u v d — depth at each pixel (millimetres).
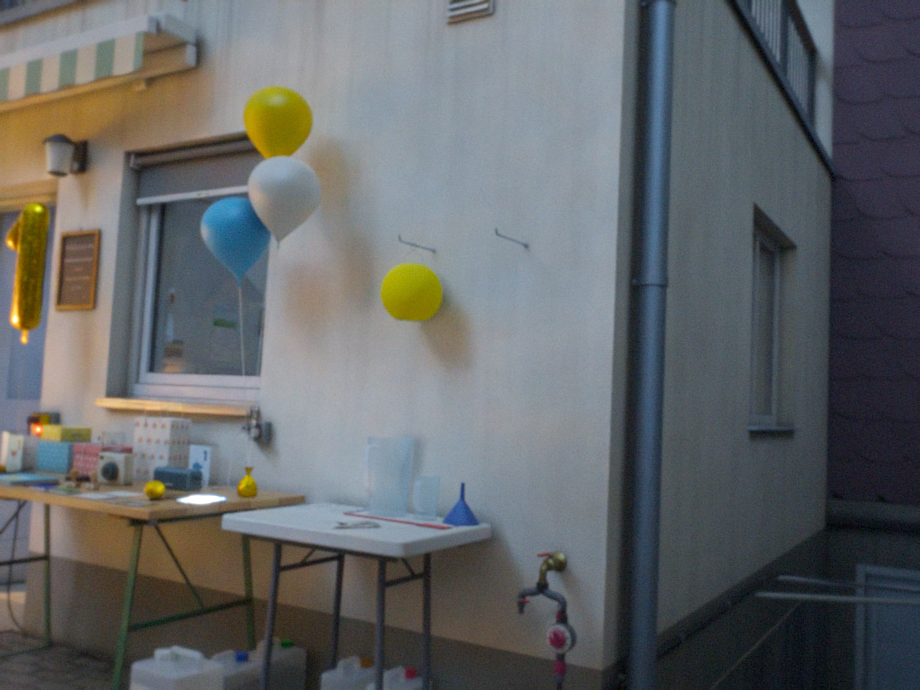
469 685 2716
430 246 2936
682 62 3169
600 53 2675
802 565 5377
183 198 3685
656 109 2690
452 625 2765
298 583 3100
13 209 4613
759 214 4443
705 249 3443
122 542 3594
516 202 2780
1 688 3150
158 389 3710
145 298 3834
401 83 3059
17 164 4217
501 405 2744
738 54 3909
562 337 2657
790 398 5145
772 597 4241
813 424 5725
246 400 3443
